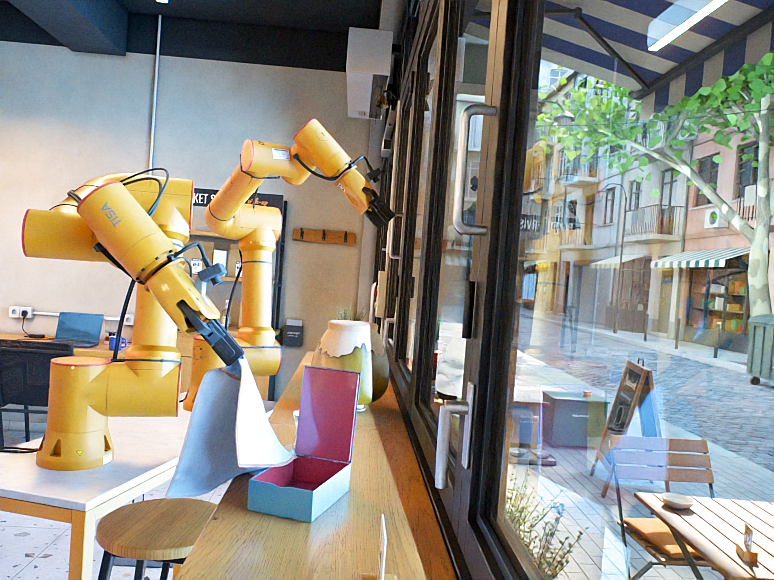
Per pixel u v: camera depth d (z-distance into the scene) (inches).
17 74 185.62
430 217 52.80
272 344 76.17
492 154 28.47
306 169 62.27
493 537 25.40
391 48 113.45
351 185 60.98
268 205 178.77
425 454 43.59
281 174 63.92
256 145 61.41
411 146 77.52
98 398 50.18
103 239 36.92
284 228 189.72
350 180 60.98
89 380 50.09
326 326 192.51
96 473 49.07
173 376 52.21
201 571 27.42
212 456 37.91
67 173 187.21
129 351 52.17
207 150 189.10
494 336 27.64
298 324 190.37
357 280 192.58
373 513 35.51
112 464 51.45
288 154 63.13
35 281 187.68
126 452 54.85
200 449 37.21
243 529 32.08
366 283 182.90
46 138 186.60
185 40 187.80
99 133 187.34
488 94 30.43
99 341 184.44
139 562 66.10
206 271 37.41
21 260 187.29
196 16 185.83
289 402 63.05
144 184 54.03
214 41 188.24
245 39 188.69
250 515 33.94
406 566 29.33
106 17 171.50
